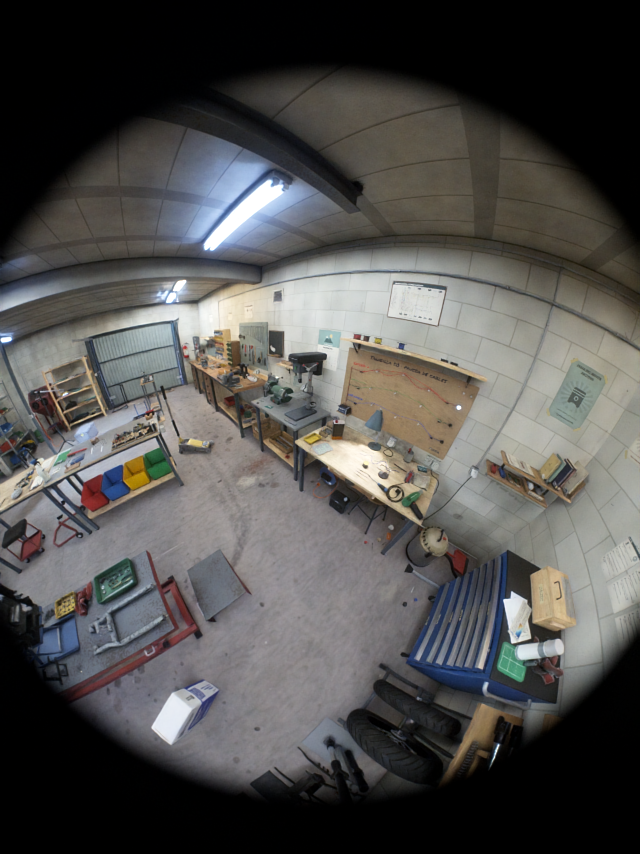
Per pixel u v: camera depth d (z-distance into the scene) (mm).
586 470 486
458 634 483
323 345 1813
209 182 343
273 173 358
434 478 1429
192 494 1842
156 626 465
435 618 761
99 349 2503
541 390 704
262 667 659
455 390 1131
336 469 1446
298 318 1888
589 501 425
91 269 557
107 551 956
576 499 538
